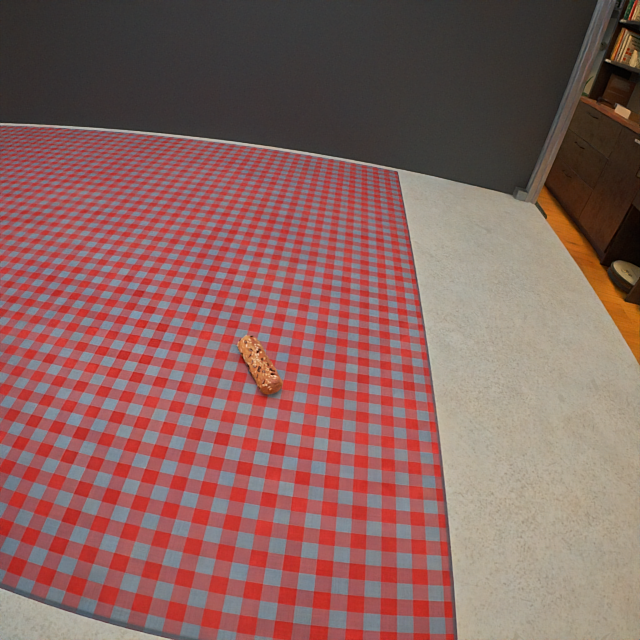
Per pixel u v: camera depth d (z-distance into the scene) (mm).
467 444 445
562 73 845
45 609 259
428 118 963
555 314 664
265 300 578
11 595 260
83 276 560
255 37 871
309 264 659
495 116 938
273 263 647
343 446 423
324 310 580
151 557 310
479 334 593
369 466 409
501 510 387
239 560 321
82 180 783
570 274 782
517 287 708
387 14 816
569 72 840
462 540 359
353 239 738
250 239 690
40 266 563
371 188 926
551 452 448
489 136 973
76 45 886
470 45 838
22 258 571
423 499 388
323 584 316
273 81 937
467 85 899
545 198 3198
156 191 779
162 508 344
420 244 765
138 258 609
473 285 689
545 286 728
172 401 432
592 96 2880
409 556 343
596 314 687
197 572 308
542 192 3301
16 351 442
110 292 544
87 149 909
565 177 2990
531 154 987
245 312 554
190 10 833
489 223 893
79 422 391
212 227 703
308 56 893
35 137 946
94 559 298
